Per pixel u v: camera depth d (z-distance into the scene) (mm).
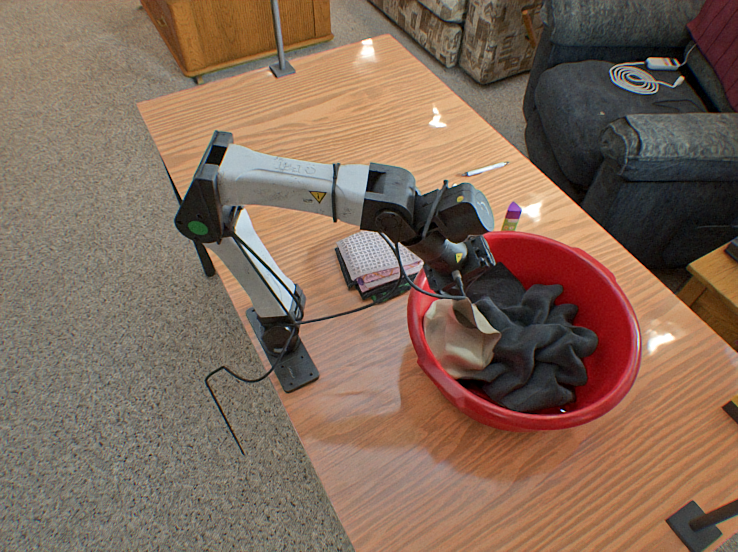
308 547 1474
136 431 1662
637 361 845
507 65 2757
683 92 2003
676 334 1041
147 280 2017
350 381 966
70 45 3009
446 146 1371
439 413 933
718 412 943
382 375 975
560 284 1032
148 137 2527
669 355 1012
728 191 1650
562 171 2068
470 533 816
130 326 1893
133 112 2642
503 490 855
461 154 1354
